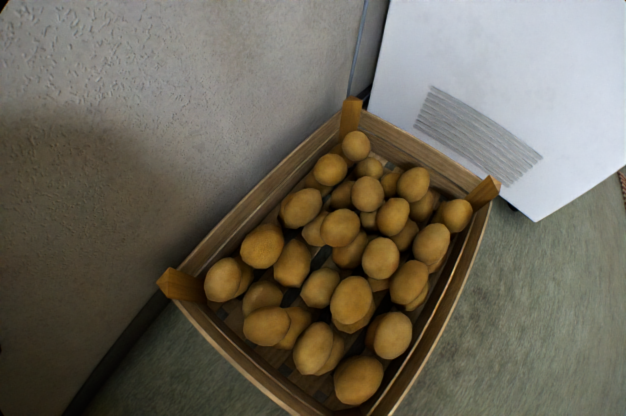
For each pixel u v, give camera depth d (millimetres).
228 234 330
